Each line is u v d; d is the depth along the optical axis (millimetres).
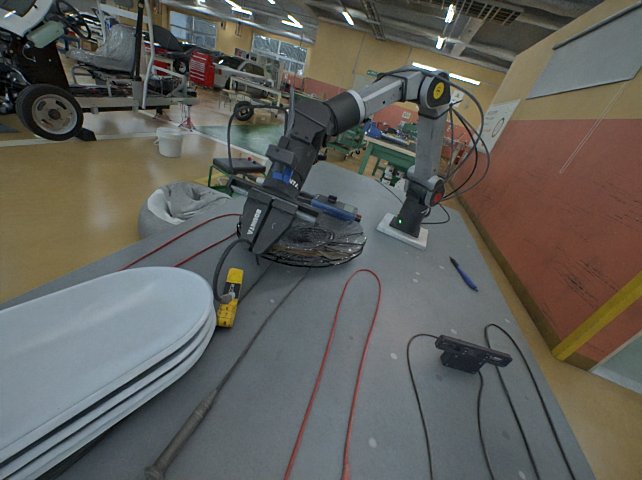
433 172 633
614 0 2532
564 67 2995
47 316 213
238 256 455
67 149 2216
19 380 180
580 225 1857
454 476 252
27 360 192
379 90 427
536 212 2436
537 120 3155
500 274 2505
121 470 192
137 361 206
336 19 11055
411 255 650
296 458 230
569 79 2780
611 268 1500
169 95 3358
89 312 234
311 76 12432
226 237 487
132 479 190
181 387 253
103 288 247
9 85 2330
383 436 266
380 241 669
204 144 3443
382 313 432
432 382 341
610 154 1843
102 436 203
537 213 2415
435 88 452
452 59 10463
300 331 353
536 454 293
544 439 313
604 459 1104
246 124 5516
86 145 2393
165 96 3331
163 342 230
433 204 682
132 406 203
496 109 4943
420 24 8641
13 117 2482
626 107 1866
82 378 193
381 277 525
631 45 2042
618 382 1583
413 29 8694
